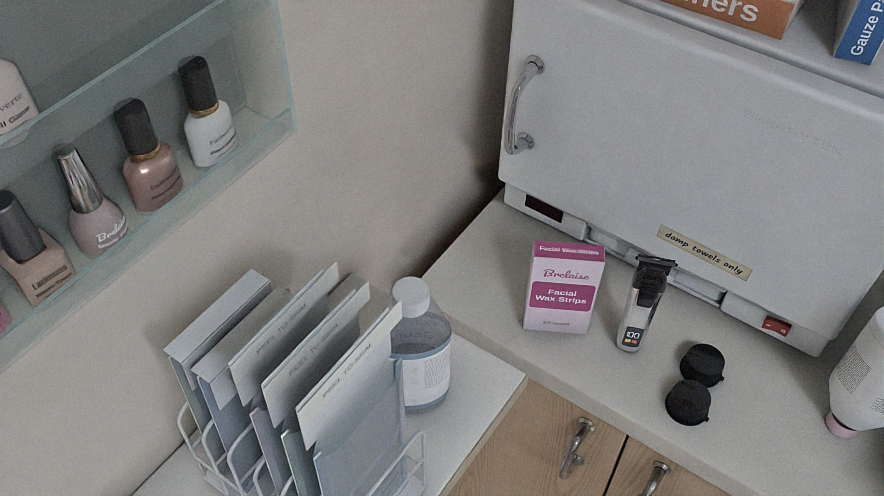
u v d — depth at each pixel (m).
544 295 0.845
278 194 0.691
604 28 0.725
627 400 0.840
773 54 0.683
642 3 0.726
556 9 0.743
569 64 0.775
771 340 0.889
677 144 0.760
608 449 0.940
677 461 0.825
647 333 0.893
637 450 0.905
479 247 0.971
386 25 0.712
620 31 0.717
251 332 0.569
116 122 0.474
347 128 0.735
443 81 0.851
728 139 0.723
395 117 0.800
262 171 0.657
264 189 0.670
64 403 0.584
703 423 0.824
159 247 0.593
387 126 0.795
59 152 0.444
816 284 0.770
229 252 0.670
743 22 0.695
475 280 0.939
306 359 0.511
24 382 0.541
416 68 0.791
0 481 0.565
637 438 0.841
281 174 0.681
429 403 0.746
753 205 0.754
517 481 1.144
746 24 0.695
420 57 0.788
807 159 0.690
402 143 0.838
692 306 0.918
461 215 1.069
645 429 0.822
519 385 0.782
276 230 0.714
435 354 0.687
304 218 0.744
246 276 0.600
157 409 0.685
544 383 0.880
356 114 0.737
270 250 0.720
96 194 0.470
